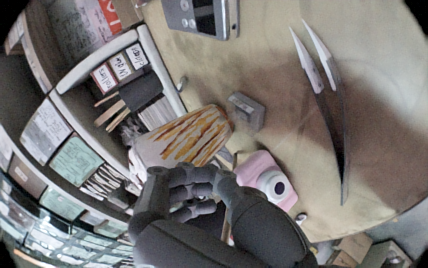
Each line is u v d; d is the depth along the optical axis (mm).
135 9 152
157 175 85
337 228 101
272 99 97
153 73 266
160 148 133
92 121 255
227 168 384
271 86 89
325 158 82
